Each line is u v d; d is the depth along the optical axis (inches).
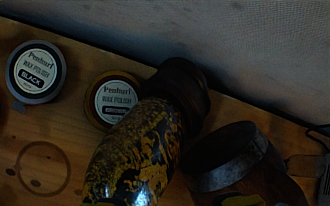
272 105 18.86
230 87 17.30
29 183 11.03
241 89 17.14
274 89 15.54
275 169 10.69
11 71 10.44
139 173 8.59
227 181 10.38
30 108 11.53
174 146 10.30
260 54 11.65
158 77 11.28
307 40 9.21
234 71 14.48
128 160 8.51
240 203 3.61
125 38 13.52
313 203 19.39
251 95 17.83
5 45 11.23
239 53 12.16
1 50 11.12
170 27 11.36
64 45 12.56
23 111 10.97
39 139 11.55
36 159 11.35
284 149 18.10
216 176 10.51
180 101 11.01
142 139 9.07
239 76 15.01
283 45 10.23
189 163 12.44
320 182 19.47
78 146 12.32
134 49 14.75
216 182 10.54
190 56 13.97
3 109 10.93
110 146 8.76
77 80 12.67
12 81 10.43
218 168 10.45
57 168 11.73
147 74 14.26
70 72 12.56
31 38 11.85
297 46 9.92
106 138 9.19
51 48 11.35
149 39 13.05
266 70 13.18
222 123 15.91
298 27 8.61
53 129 11.90
